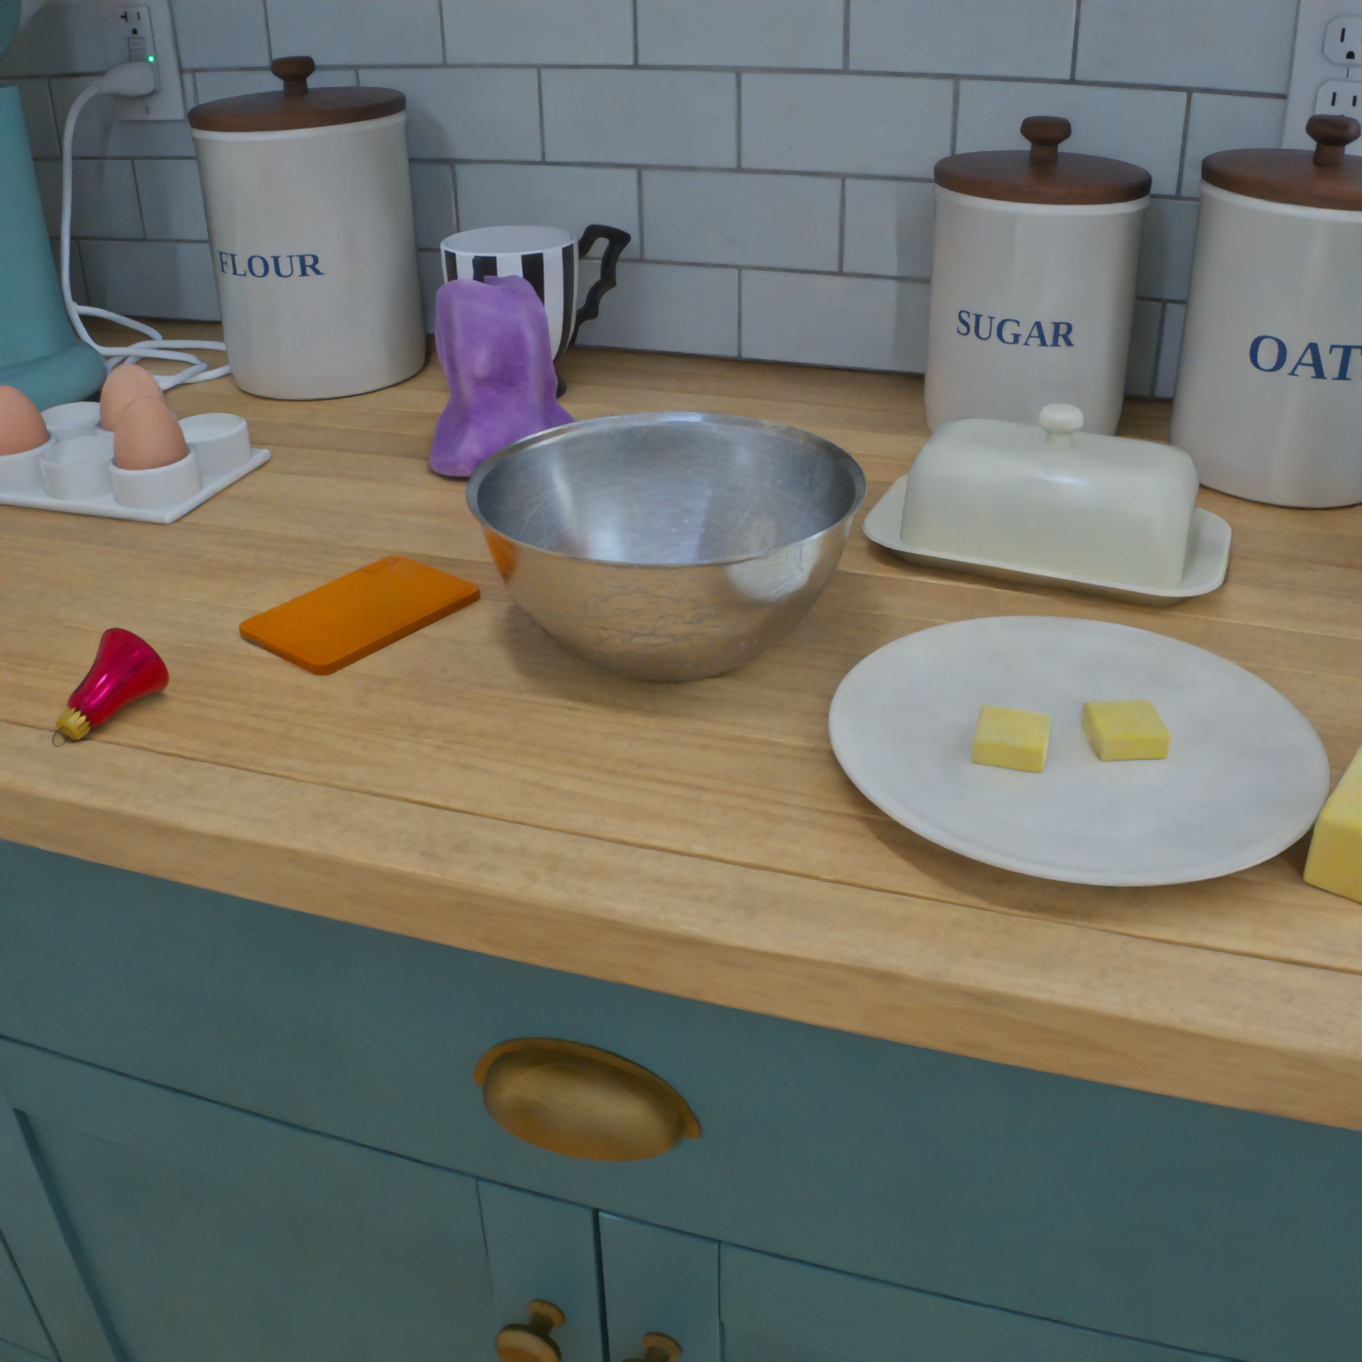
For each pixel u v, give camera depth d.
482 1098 0.609
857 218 0.969
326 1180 0.683
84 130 1.129
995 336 0.828
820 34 0.915
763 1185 0.579
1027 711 0.573
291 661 0.654
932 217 0.952
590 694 0.626
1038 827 0.523
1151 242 0.912
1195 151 0.875
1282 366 0.757
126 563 0.759
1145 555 0.683
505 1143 0.620
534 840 0.532
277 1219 0.731
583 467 0.699
